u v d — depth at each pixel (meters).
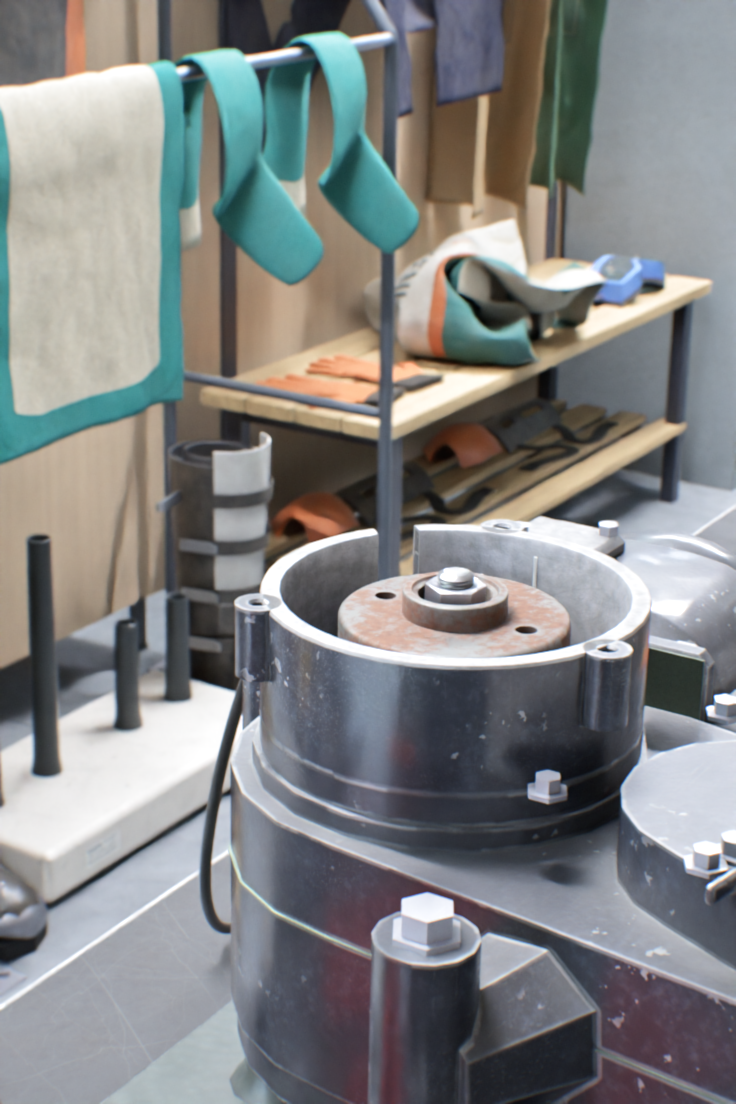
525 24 3.877
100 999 0.895
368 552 0.727
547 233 4.410
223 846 2.911
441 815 0.638
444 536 0.732
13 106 2.273
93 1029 0.874
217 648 3.219
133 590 3.412
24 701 3.347
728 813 0.615
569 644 0.677
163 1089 0.825
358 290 3.819
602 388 4.494
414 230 2.901
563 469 4.520
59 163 2.334
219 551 3.166
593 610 0.713
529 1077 0.589
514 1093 0.587
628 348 4.435
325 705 0.641
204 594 3.195
